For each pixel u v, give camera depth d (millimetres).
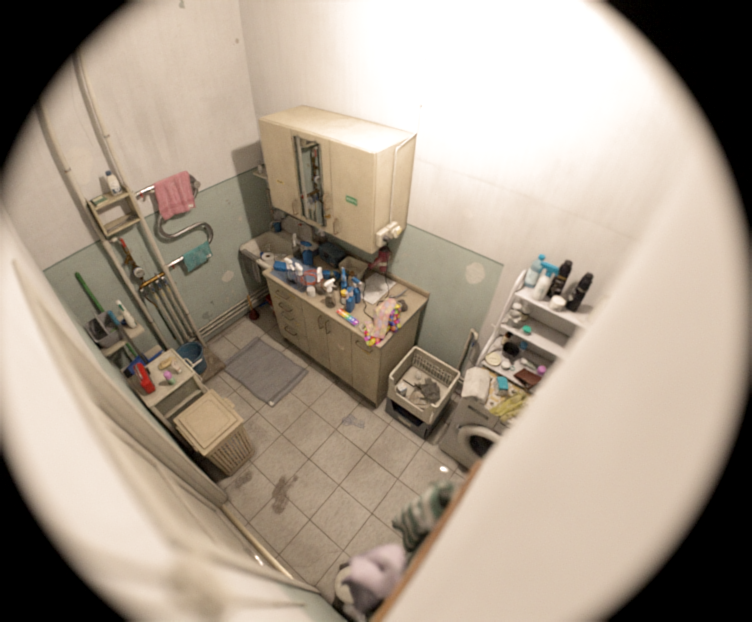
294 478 2409
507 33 1257
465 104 1550
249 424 2688
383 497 2332
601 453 156
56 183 1702
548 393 462
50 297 1311
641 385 154
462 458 2426
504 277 1972
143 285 2402
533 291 1715
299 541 2122
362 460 2512
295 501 2299
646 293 231
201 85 2105
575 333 1866
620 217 1392
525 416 572
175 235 2410
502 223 1788
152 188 2113
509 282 1969
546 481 221
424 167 1895
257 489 2345
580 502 145
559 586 112
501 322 2045
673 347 138
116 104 1762
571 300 1629
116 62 1634
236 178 2690
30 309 667
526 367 2033
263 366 3068
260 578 764
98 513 279
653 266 248
